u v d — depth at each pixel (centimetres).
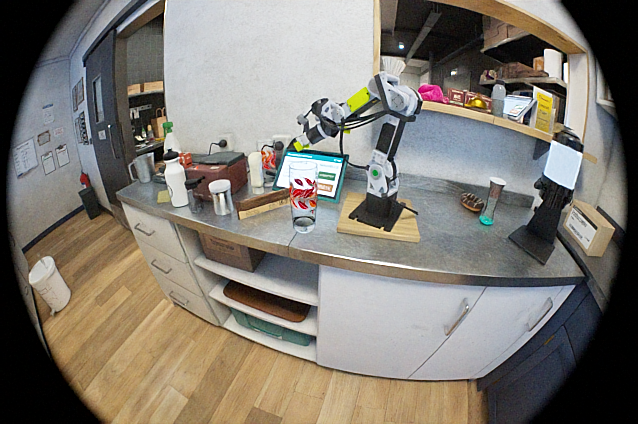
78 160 201.6
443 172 79.4
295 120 89.1
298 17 68.5
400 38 426.5
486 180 74.0
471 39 257.1
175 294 102.2
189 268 80.4
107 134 133.7
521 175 66.6
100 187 197.3
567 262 34.8
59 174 166.6
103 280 119.7
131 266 143.6
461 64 326.9
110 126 121.7
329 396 77.6
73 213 199.3
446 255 47.5
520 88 149.9
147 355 79.7
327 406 72.4
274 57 79.0
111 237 174.1
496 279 38.8
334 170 72.9
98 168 167.7
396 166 56.7
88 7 63.6
